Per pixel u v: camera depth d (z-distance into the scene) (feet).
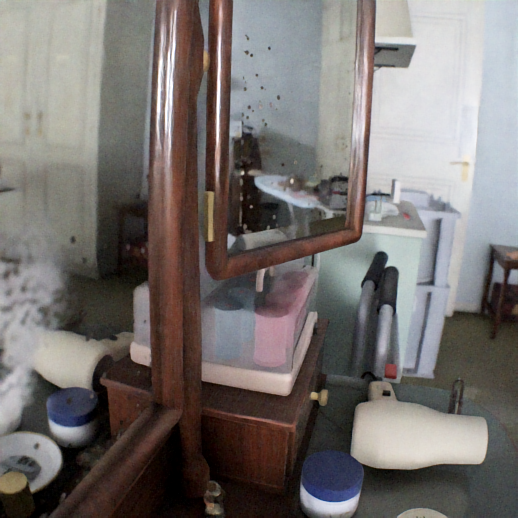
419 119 8.465
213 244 1.359
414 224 4.266
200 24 1.097
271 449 1.484
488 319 9.314
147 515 1.333
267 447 1.486
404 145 8.715
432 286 6.541
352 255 4.260
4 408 0.639
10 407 0.653
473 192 9.024
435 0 7.707
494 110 8.426
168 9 0.964
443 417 1.586
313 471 1.420
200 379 1.409
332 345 4.576
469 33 7.716
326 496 1.339
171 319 1.206
